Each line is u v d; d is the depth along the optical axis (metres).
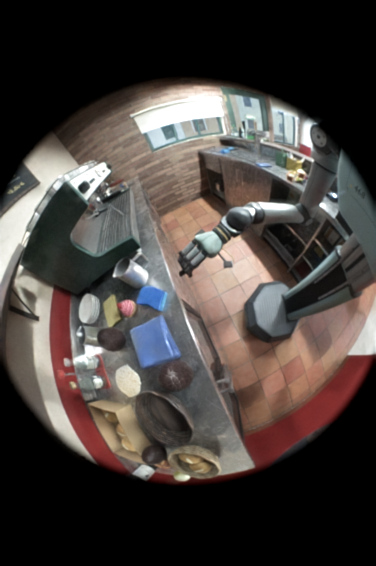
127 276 0.394
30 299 0.246
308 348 0.756
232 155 0.844
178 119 0.697
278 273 1.165
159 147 1.080
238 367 0.944
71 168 0.607
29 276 0.262
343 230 0.279
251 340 1.012
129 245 0.452
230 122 0.776
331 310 0.769
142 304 0.411
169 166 1.365
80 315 0.458
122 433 0.186
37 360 0.169
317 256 0.692
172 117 0.652
